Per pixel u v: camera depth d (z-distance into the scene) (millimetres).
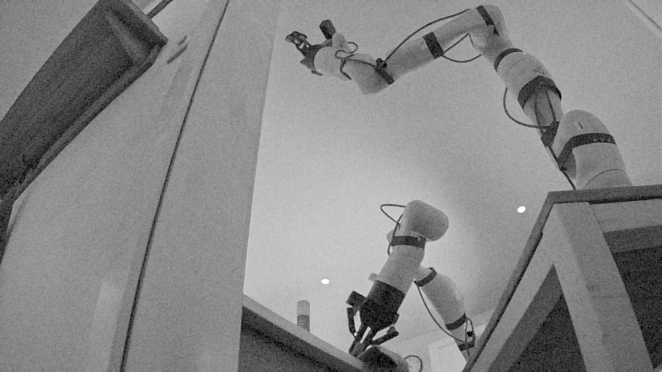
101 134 973
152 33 1068
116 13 1017
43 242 816
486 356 583
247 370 652
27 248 887
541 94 828
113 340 405
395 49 1033
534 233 432
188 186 597
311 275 3641
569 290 354
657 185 397
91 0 1964
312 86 2409
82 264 608
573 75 2360
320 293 3839
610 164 635
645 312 586
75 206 791
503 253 3540
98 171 815
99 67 1123
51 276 673
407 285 975
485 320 3976
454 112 2549
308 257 3467
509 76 888
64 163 1084
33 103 1184
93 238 634
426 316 4213
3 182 1396
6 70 2182
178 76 769
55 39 2090
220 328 531
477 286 3876
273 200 3015
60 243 733
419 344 4451
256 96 868
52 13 1981
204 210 605
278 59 2286
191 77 722
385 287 964
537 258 429
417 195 3021
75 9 1986
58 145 1209
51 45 2112
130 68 1120
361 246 3389
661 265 488
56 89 1159
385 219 3181
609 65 2300
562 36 2185
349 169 2839
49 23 2019
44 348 541
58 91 1164
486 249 3487
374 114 2550
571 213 379
